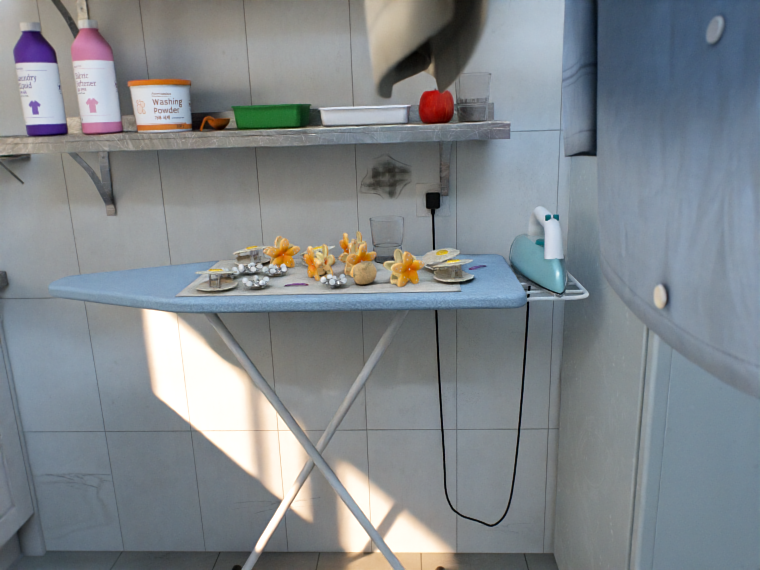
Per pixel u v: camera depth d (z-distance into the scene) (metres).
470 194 1.594
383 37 0.156
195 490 1.856
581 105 0.412
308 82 1.543
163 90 1.373
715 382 1.028
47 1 1.524
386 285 1.278
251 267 1.377
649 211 0.306
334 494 1.836
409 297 1.206
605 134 0.364
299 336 1.715
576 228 1.484
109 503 1.882
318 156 1.588
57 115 1.427
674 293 0.277
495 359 1.704
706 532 1.100
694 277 0.257
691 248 0.262
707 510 1.088
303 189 1.611
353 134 1.303
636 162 0.322
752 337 0.221
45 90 1.400
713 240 0.241
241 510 1.865
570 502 1.594
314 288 1.274
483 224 1.611
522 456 1.775
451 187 1.591
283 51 1.527
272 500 1.851
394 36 0.149
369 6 0.164
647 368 1.053
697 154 0.265
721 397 1.034
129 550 1.921
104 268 1.692
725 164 0.237
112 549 1.923
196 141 1.323
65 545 1.928
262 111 1.376
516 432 1.757
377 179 1.595
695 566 1.118
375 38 0.164
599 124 0.377
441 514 1.836
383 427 1.773
